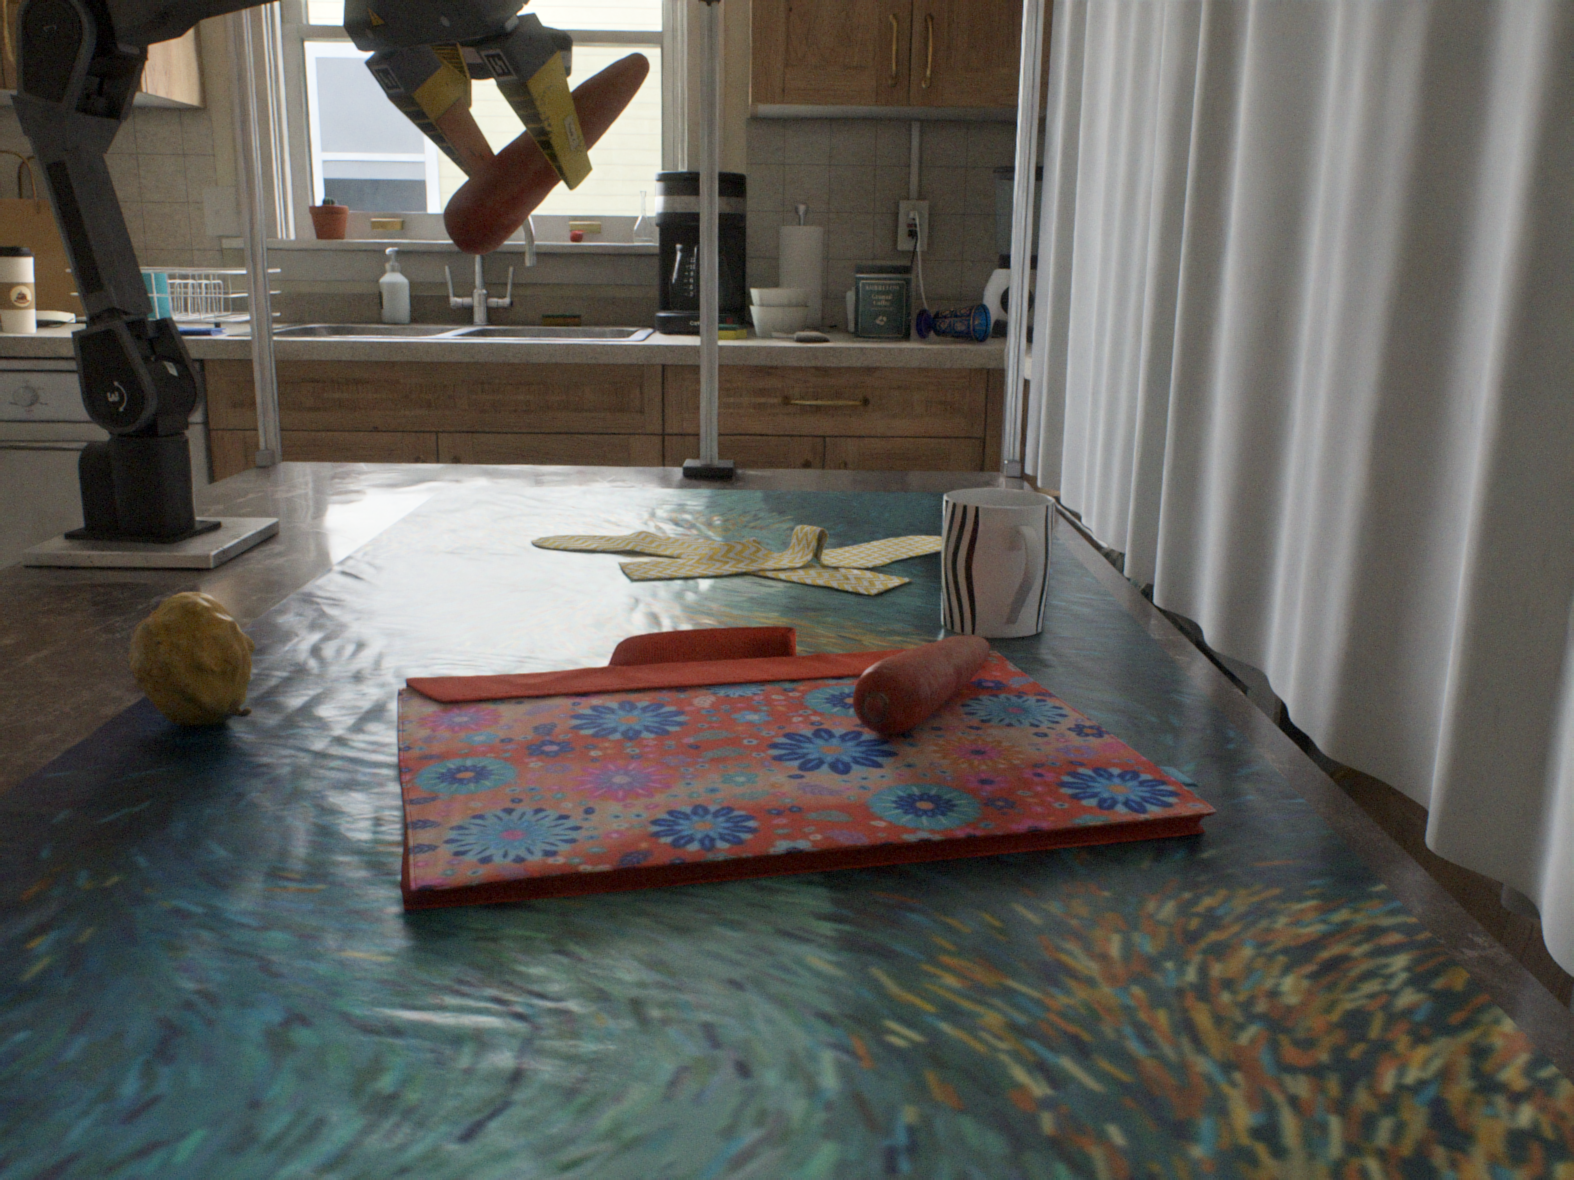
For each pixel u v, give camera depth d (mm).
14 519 2846
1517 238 570
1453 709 617
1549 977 949
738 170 3299
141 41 1117
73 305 3137
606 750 705
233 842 624
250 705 809
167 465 1182
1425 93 662
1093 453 1355
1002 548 953
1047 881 597
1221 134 969
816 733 734
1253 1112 438
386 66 781
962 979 515
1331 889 593
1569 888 528
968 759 700
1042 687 823
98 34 1094
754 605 1053
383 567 1159
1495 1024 490
